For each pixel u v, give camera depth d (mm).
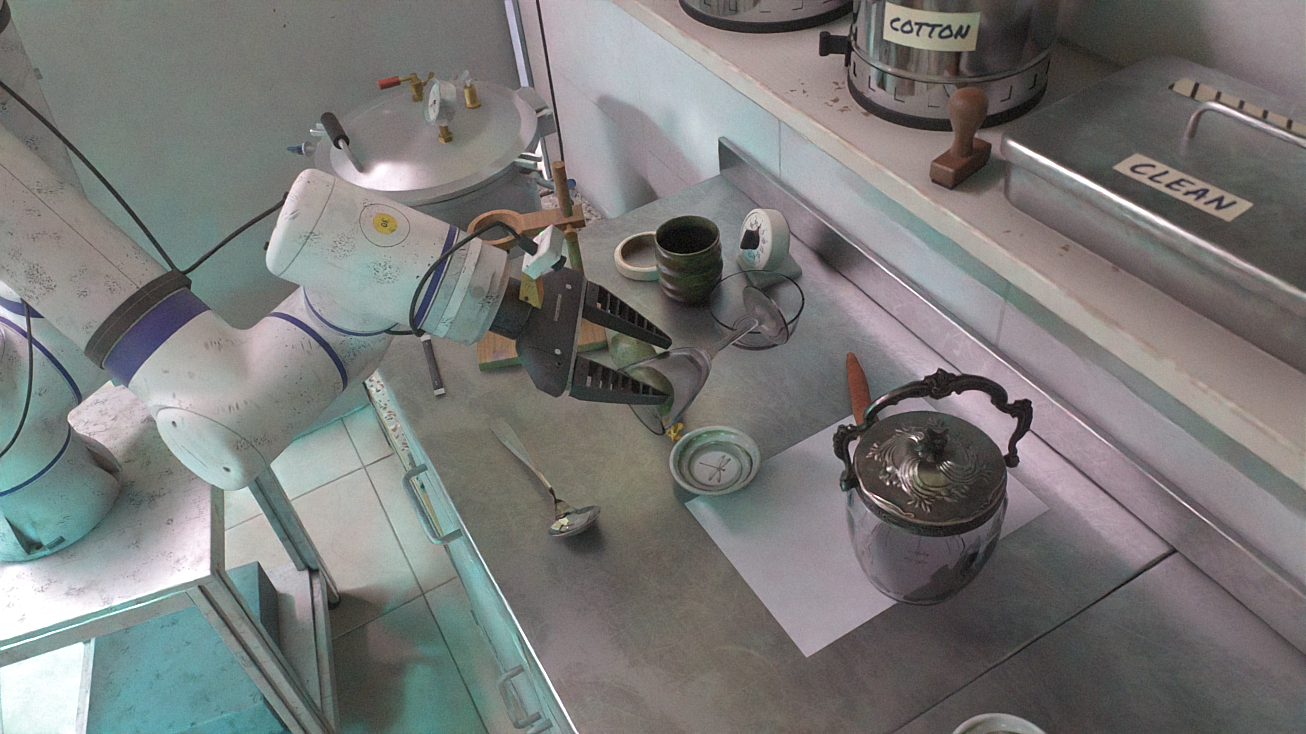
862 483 844
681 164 1612
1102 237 612
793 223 1328
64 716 1900
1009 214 667
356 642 1950
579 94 1898
